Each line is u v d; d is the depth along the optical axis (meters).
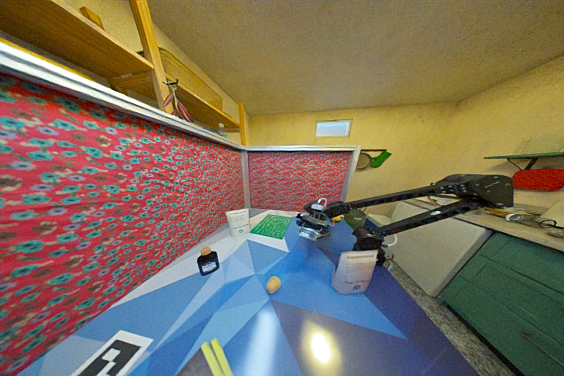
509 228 0.517
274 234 0.654
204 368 0.200
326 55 0.767
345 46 0.708
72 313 0.250
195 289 0.352
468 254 0.651
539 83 0.791
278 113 1.586
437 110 1.261
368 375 0.212
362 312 0.306
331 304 0.322
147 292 0.340
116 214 0.297
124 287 0.325
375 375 0.212
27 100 0.190
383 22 0.589
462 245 0.664
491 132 0.975
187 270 0.415
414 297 0.816
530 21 0.570
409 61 0.793
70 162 0.231
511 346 0.501
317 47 0.718
